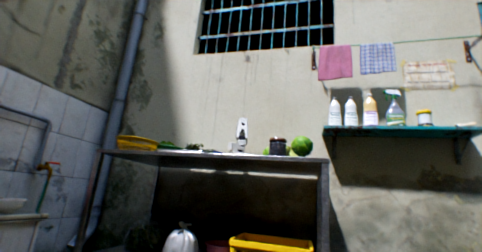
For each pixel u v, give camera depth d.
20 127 1.546
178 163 1.561
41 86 1.666
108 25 2.205
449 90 1.574
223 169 1.690
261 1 2.985
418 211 1.439
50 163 1.617
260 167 1.402
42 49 1.666
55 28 1.749
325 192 1.021
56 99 1.763
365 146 1.609
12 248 0.980
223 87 2.003
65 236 1.843
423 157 1.508
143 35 2.389
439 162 1.479
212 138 1.902
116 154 1.380
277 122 1.805
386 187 1.514
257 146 1.794
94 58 2.067
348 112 1.592
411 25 1.752
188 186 1.844
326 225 0.986
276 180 1.693
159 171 1.905
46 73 1.693
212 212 1.744
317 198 1.550
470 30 1.641
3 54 1.455
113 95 2.272
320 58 1.690
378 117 1.638
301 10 3.069
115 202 1.963
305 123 1.751
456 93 1.559
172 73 2.173
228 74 2.025
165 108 2.090
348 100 1.719
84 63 1.977
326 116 1.727
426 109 1.453
